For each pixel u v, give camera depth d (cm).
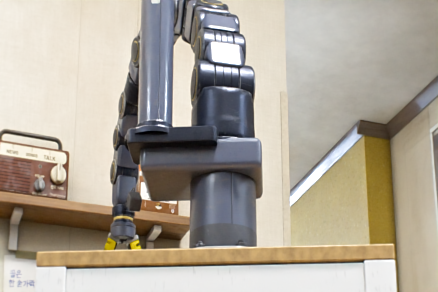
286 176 239.4
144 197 216.1
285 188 238.3
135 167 187.4
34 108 221.7
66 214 209.2
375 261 112.2
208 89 139.8
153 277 113.2
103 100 228.4
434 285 419.3
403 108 454.3
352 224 470.3
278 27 252.1
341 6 377.7
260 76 245.7
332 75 426.4
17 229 210.5
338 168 492.6
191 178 137.4
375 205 458.2
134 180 187.1
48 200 205.9
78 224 214.7
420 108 444.9
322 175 510.9
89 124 225.3
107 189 222.0
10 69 222.5
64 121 223.3
